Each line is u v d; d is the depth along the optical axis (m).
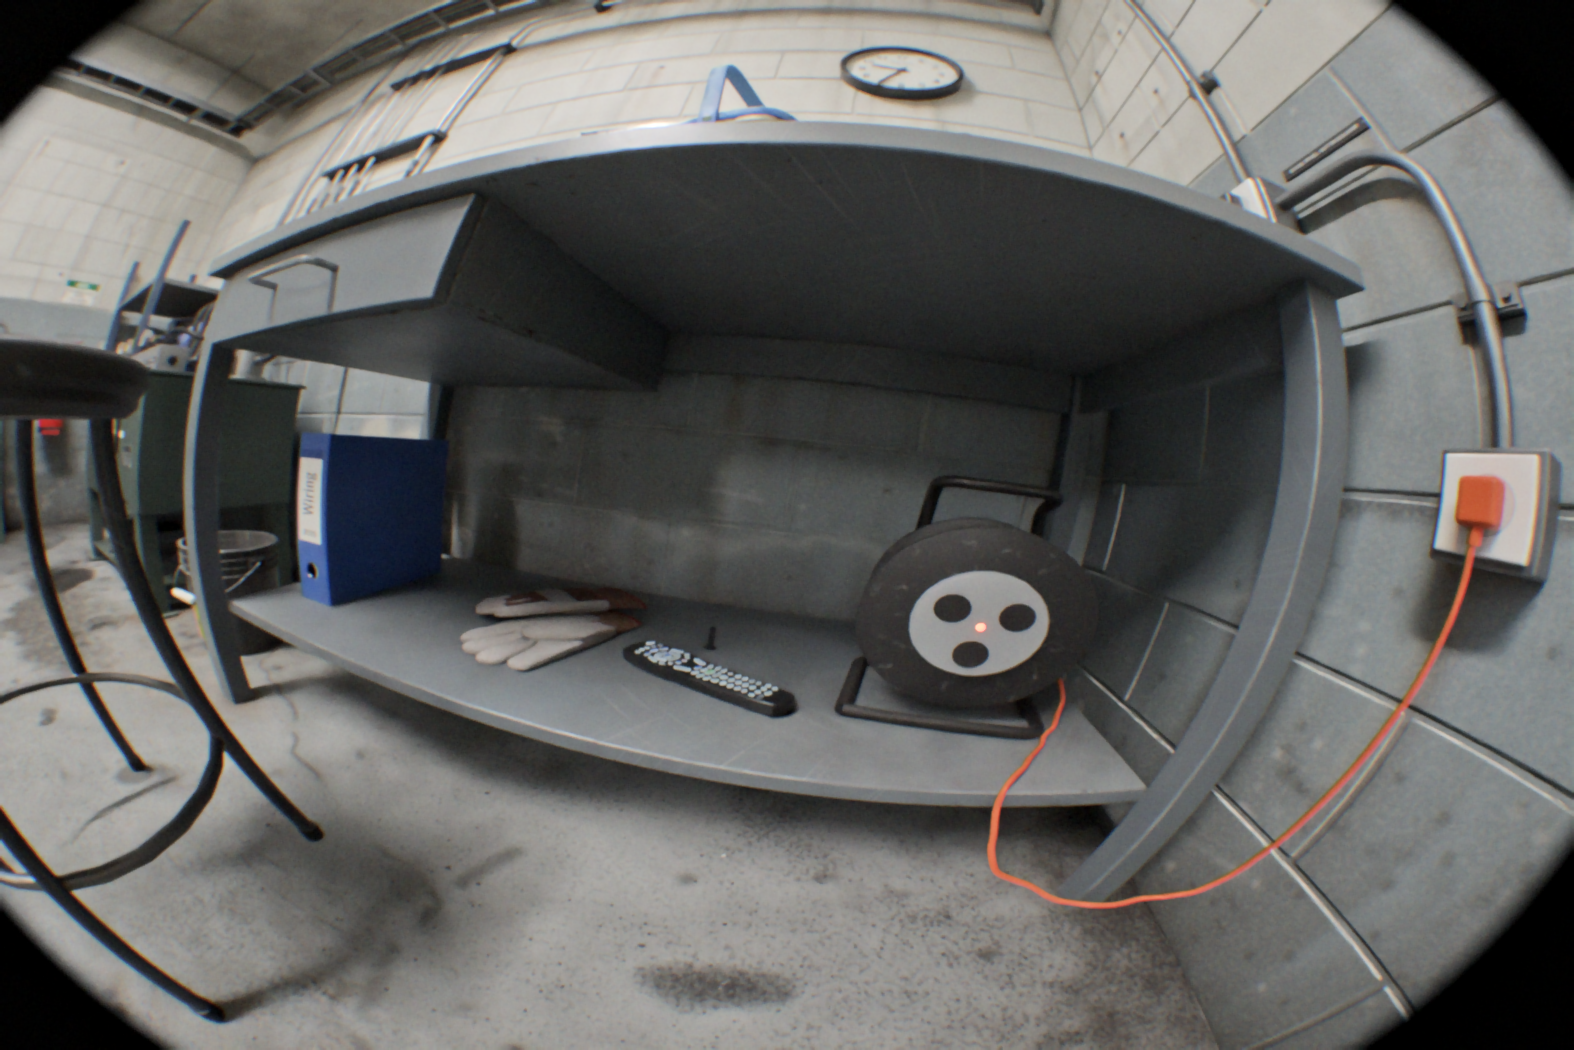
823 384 0.857
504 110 0.860
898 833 0.499
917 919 0.331
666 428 0.912
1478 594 0.108
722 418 0.890
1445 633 0.111
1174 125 0.375
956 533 0.469
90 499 0.650
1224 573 0.440
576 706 0.451
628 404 0.912
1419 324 0.149
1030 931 0.287
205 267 1.132
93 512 0.666
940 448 0.844
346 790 0.394
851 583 0.897
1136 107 0.443
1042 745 0.424
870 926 0.324
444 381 0.808
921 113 0.731
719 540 0.921
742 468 0.897
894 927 0.320
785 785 0.371
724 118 0.313
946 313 0.560
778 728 0.460
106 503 0.159
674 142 0.248
